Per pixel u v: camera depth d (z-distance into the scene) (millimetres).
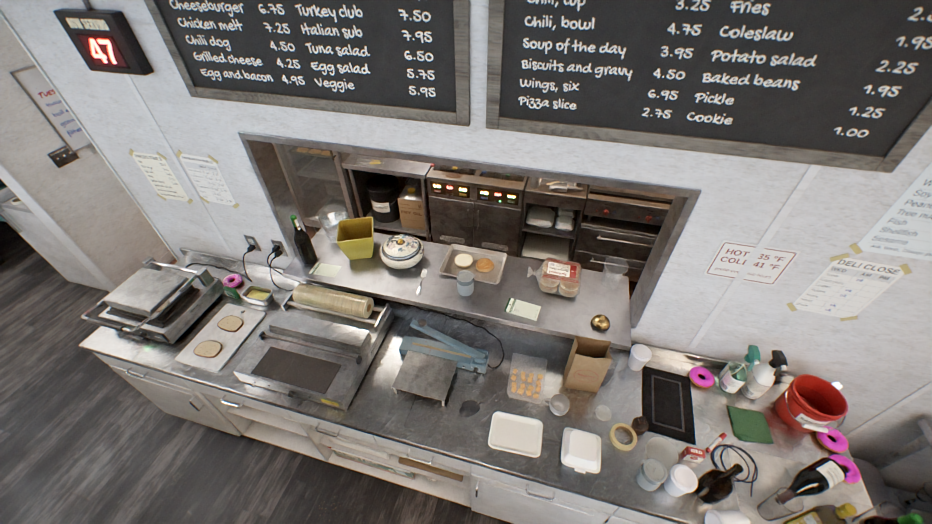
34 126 2630
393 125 1455
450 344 1786
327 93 1423
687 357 1846
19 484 2332
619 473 1517
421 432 1644
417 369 1794
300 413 1742
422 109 1358
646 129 1206
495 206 3156
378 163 3268
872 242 1262
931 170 1083
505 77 1216
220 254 2388
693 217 1377
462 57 1203
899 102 992
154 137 1848
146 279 2035
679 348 1847
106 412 2659
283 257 2226
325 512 2210
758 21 961
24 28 1617
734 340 1717
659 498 1452
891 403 1716
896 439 1864
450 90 1292
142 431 2560
